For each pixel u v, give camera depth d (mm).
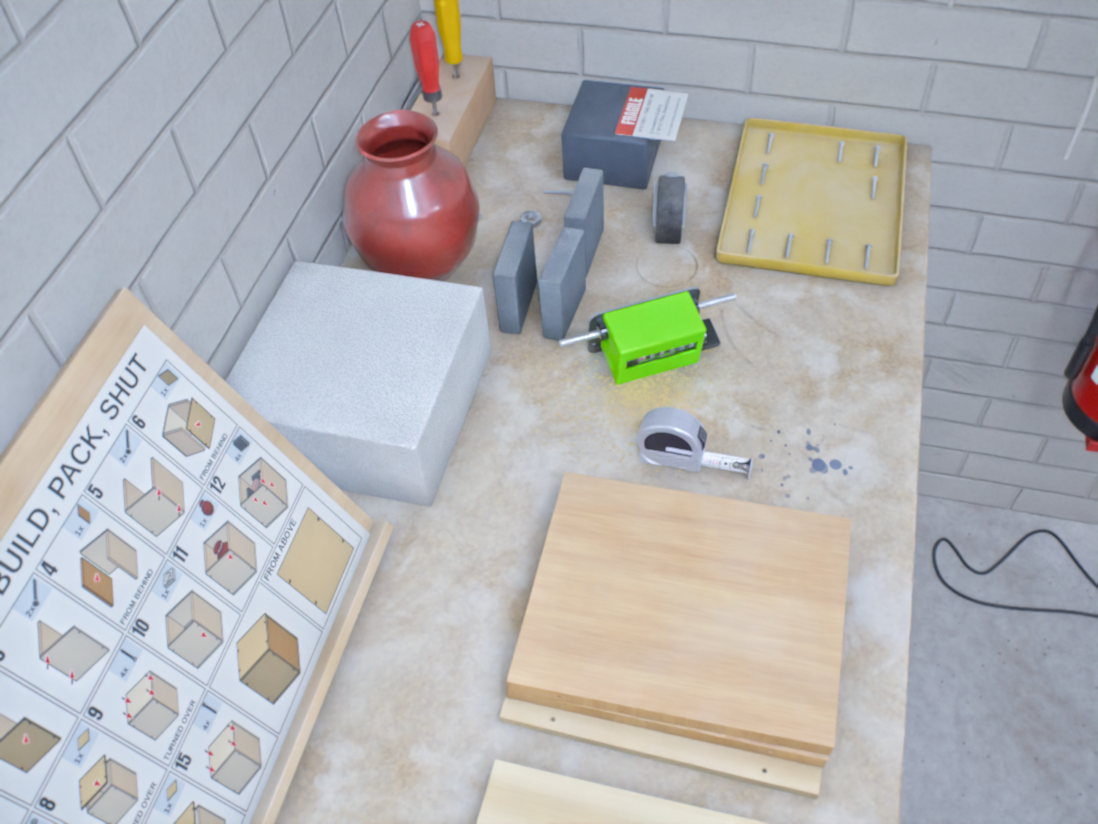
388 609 967
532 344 1165
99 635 748
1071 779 1587
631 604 903
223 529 855
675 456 1030
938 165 1375
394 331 1053
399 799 855
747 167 1333
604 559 933
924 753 1627
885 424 1069
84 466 759
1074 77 1231
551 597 912
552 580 922
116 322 800
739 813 833
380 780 866
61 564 732
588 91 1334
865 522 997
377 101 1303
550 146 1387
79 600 739
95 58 775
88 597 745
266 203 1071
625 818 812
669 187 1220
